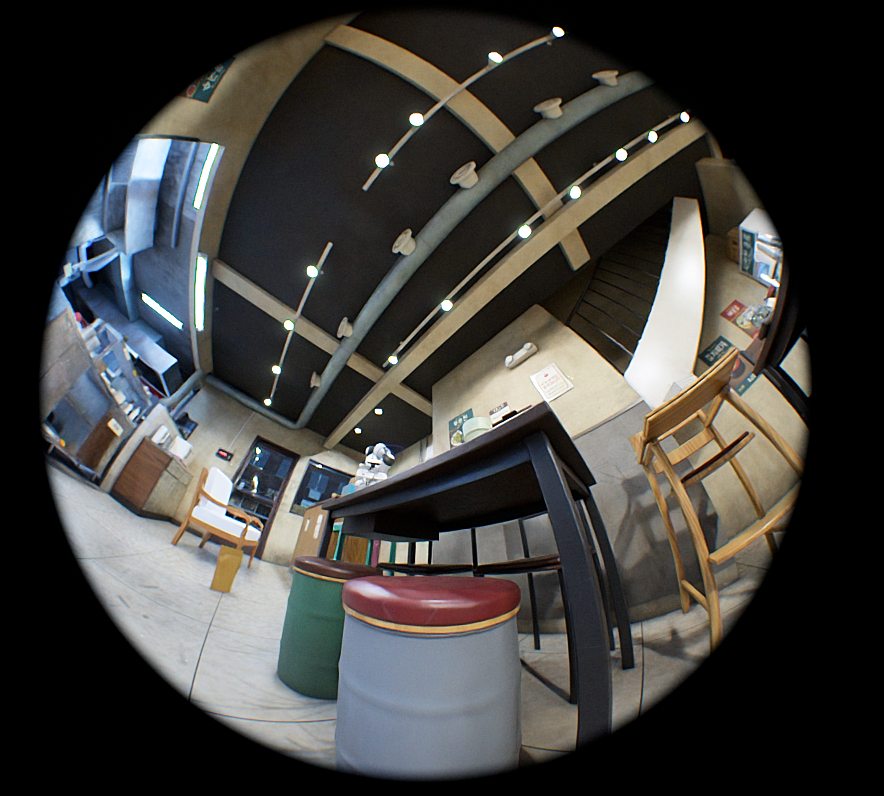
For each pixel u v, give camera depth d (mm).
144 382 2508
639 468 689
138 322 1584
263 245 1556
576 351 1350
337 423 3828
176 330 1984
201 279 1383
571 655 203
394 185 1295
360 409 3087
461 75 504
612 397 981
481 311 2168
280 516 2698
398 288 1791
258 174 1012
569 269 1718
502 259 1653
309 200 1318
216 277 1636
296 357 2669
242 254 1576
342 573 455
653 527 500
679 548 349
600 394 1057
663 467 375
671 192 719
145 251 972
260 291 1867
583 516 654
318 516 2070
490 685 101
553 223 1258
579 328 2366
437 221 1346
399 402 3320
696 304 627
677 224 749
